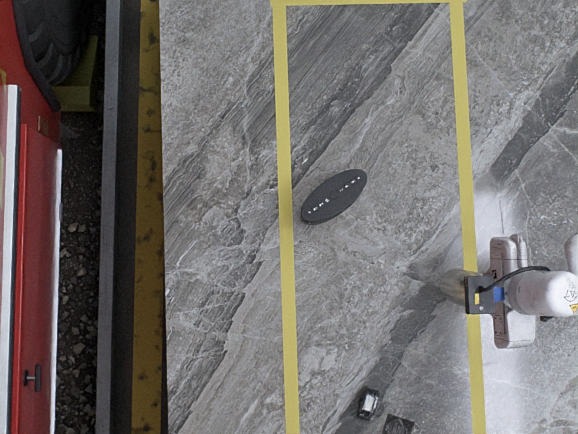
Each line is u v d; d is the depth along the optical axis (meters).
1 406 2.415
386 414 2.368
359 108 2.422
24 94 2.612
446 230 2.400
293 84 2.427
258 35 2.436
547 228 2.400
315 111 2.422
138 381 3.084
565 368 2.375
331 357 2.378
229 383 2.374
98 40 3.663
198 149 2.415
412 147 2.415
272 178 2.410
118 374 3.086
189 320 2.385
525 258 1.930
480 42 2.434
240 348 2.380
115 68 3.097
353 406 2.369
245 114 2.421
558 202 2.405
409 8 2.440
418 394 2.371
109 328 3.037
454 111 2.421
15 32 2.525
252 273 2.393
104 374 3.027
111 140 3.080
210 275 2.393
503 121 2.419
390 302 2.387
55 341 2.889
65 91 3.527
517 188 2.407
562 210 2.403
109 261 3.052
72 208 3.626
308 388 2.372
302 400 2.370
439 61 2.430
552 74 2.428
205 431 2.365
